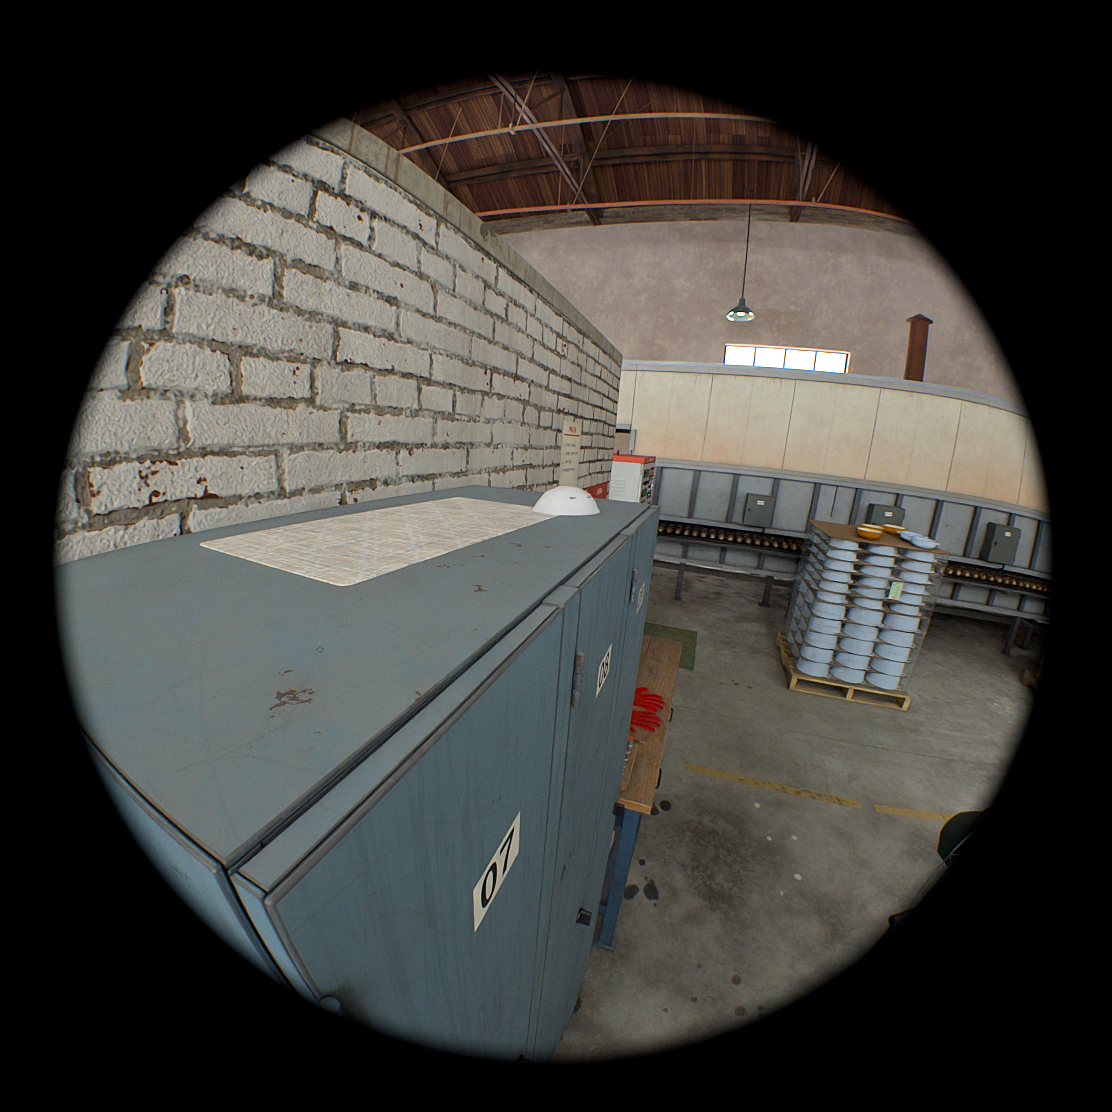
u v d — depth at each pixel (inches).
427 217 28.87
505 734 9.96
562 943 25.70
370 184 23.38
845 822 87.10
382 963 6.16
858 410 174.92
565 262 331.72
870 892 69.27
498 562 16.58
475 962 10.43
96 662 7.53
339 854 5.03
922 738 115.67
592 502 29.35
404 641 9.91
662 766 104.64
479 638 10.31
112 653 7.98
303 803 5.38
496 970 12.44
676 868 77.08
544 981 22.02
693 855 79.97
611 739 29.68
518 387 47.78
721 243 291.01
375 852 5.75
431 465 35.23
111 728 5.85
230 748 6.03
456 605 12.19
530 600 12.93
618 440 354.23
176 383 16.40
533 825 13.68
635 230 308.08
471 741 8.27
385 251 26.04
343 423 25.96
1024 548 161.59
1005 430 153.25
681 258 303.06
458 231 32.56
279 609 11.04
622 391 207.72
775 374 182.12
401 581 13.81
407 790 6.36
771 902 69.62
